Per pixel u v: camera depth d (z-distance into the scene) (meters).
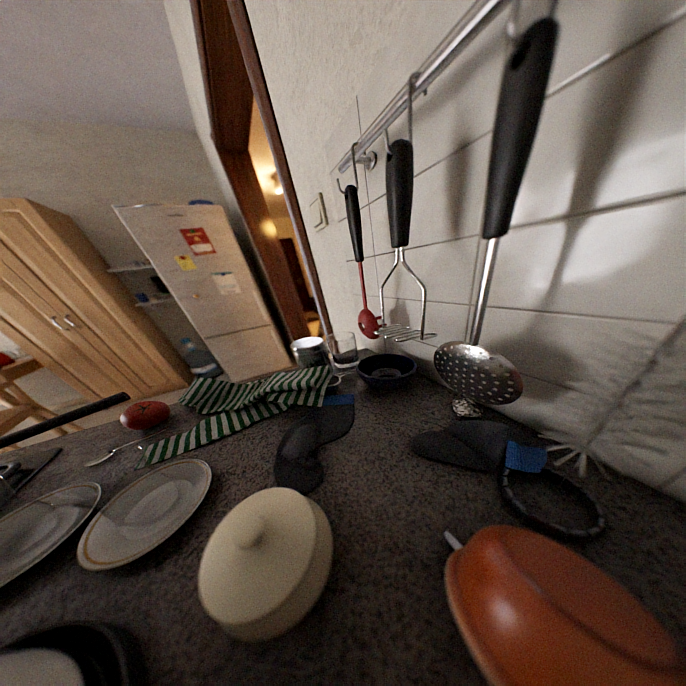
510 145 0.128
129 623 0.153
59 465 0.317
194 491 0.240
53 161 1.453
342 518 0.199
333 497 0.219
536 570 0.111
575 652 0.083
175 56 1.107
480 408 0.305
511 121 0.124
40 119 1.360
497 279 0.225
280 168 0.568
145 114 1.433
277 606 0.115
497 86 0.165
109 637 0.136
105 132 1.488
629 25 0.114
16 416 1.277
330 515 0.203
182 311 2.148
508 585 0.105
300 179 0.524
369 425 0.310
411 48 0.203
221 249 1.542
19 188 1.444
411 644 0.129
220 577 0.126
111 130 1.495
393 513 0.197
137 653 0.136
